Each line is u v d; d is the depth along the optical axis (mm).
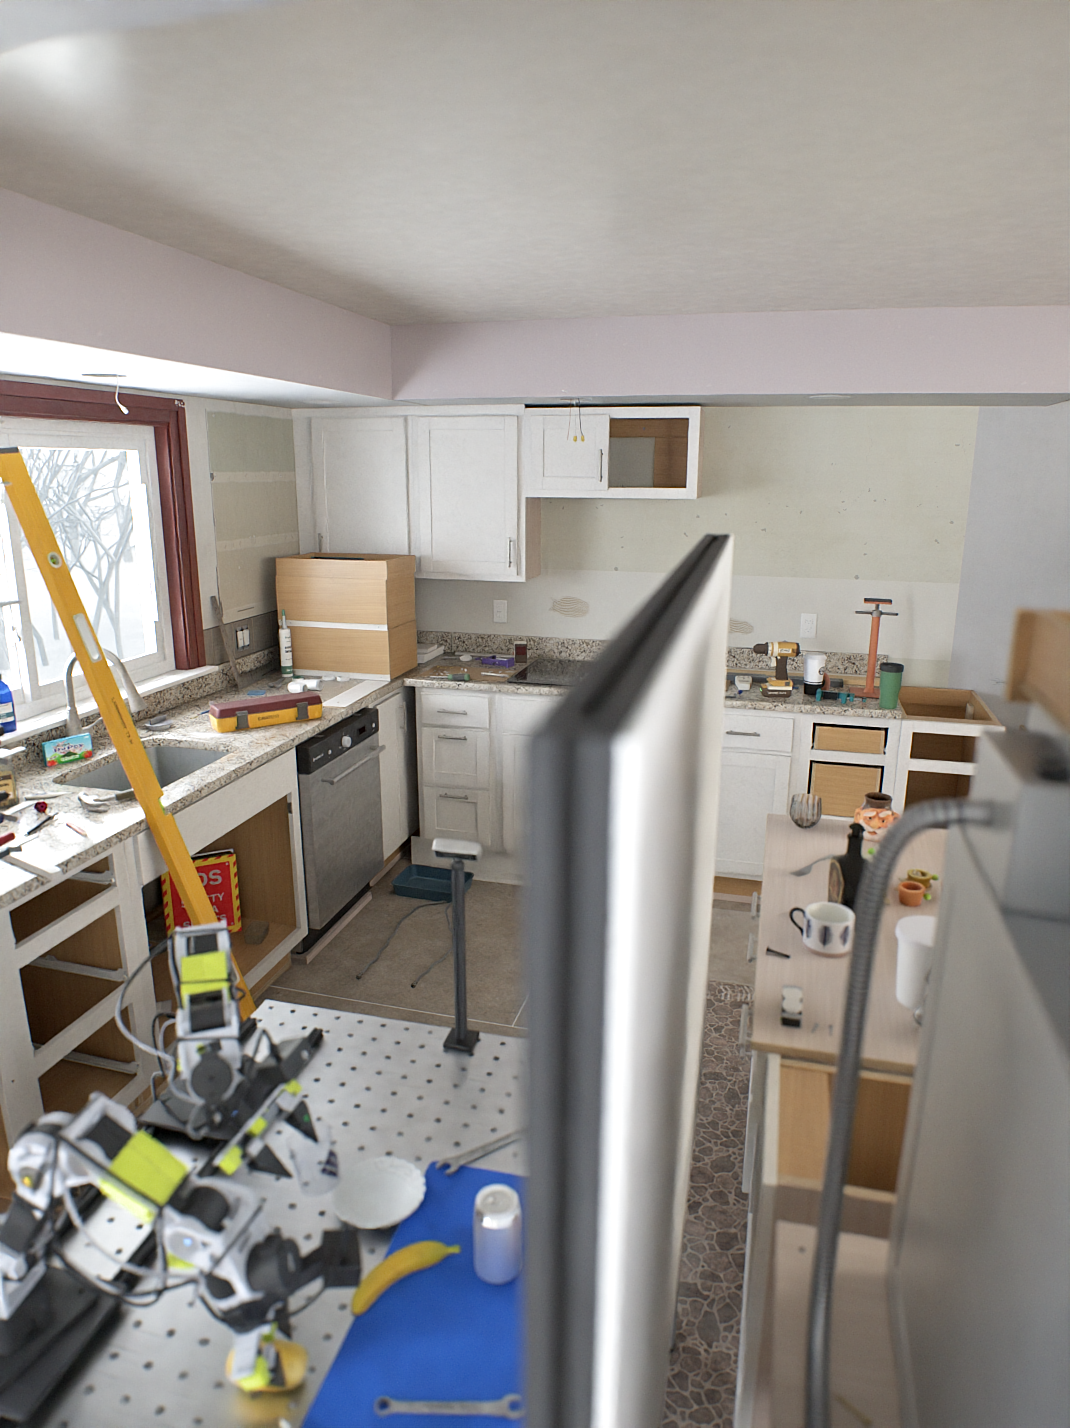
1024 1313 552
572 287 2908
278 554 4260
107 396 3079
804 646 4224
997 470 3833
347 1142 1571
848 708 3595
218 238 2278
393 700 4008
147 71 1304
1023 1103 597
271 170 1759
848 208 1994
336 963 3512
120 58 1259
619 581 4376
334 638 4054
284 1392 1127
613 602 4409
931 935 1594
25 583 2901
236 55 1258
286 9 1130
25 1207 1072
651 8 1129
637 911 390
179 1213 1044
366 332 3479
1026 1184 574
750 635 4277
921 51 1230
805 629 4197
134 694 2860
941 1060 864
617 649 528
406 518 4234
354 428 4192
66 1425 1083
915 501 3948
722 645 1312
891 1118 1470
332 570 3975
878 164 1701
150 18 572
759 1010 1618
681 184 1846
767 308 3245
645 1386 705
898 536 4001
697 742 792
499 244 2355
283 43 1224
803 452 4019
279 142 1606
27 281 1917
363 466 4234
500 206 2012
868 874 800
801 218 2082
